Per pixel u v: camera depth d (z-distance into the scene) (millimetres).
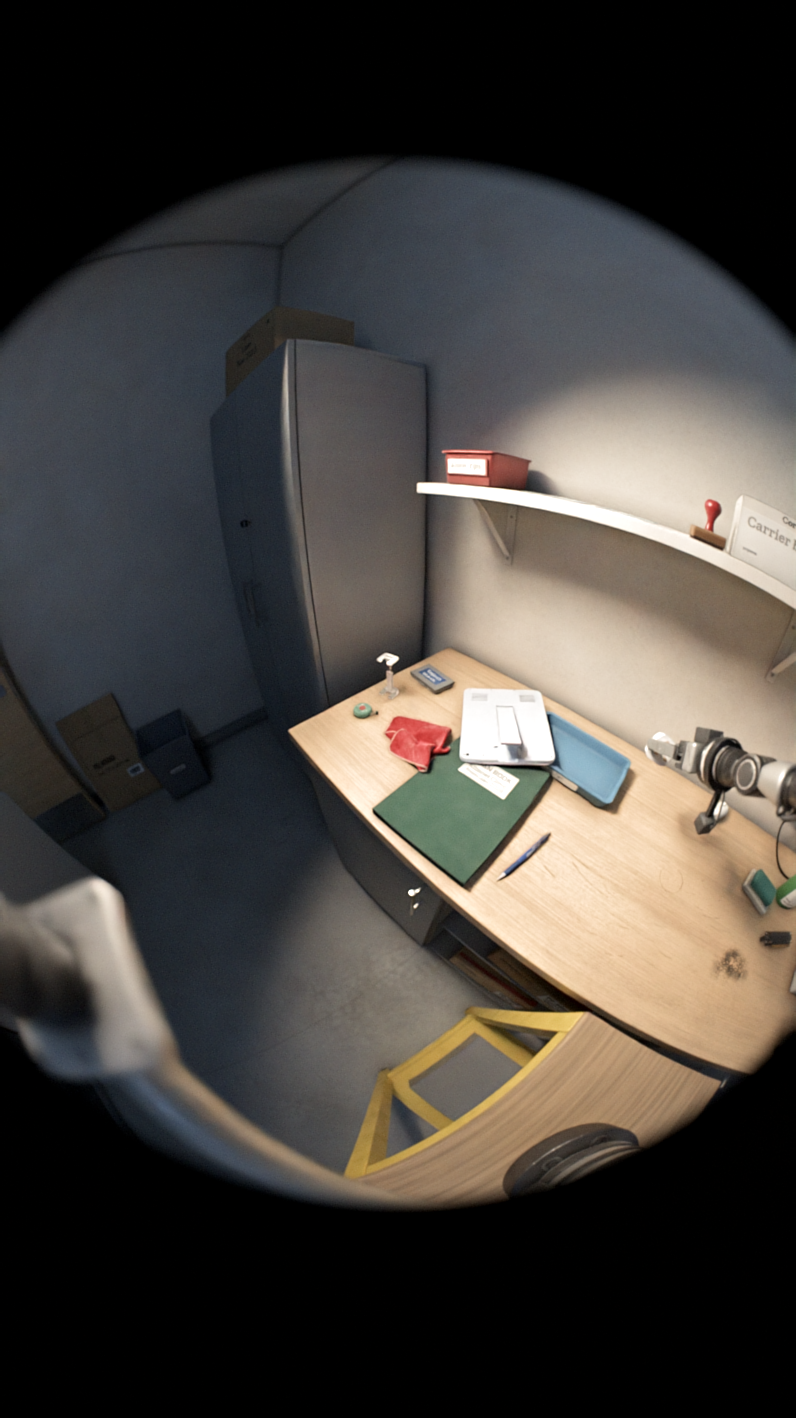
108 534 991
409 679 921
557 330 351
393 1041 666
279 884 1208
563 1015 271
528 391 501
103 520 941
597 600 640
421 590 1035
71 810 1134
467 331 485
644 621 567
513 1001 655
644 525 342
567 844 495
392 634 1037
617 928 345
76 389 480
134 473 941
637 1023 193
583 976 294
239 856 1301
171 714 1550
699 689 505
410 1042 662
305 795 1623
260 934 1003
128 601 1206
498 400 564
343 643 916
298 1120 319
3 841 398
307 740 730
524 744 643
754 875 295
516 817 532
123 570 1124
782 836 334
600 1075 131
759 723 391
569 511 424
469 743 667
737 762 208
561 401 464
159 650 1430
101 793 1310
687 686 528
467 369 562
